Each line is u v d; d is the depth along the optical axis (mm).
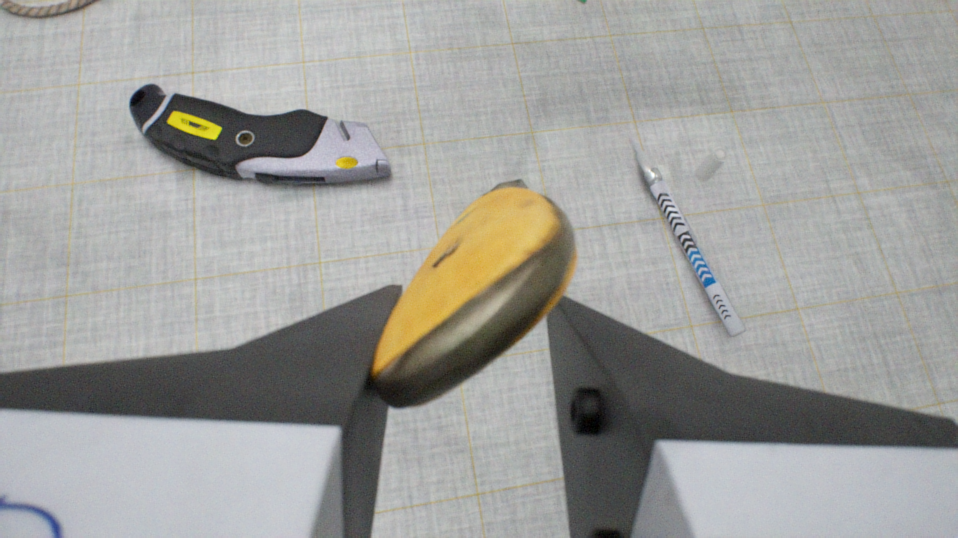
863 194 411
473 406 343
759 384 74
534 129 405
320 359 71
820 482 52
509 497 328
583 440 83
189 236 360
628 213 390
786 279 385
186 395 59
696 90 427
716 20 449
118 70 393
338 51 412
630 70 427
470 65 417
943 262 399
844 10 464
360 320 89
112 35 401
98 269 349
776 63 441
